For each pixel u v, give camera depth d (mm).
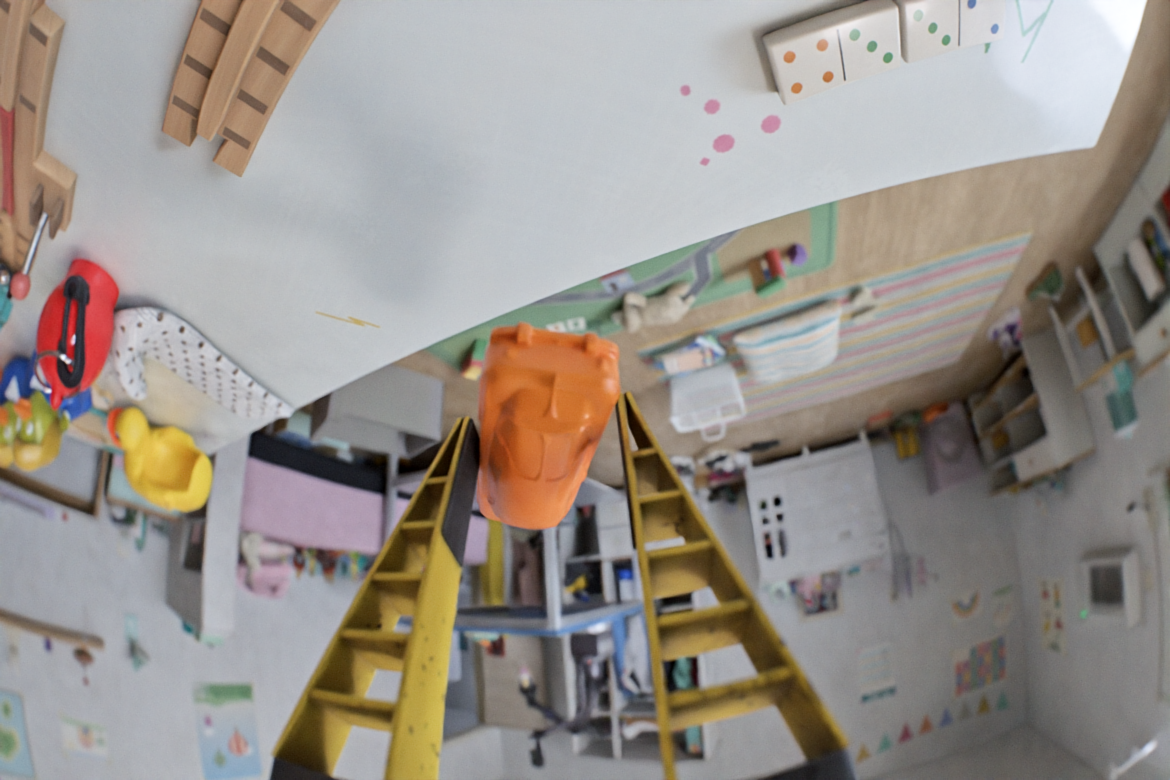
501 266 198
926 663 2405
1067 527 1589
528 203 166
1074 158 634
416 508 107
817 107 128
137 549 1313
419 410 1520
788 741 2694
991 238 1006
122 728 855
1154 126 376
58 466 961
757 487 3162
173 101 77
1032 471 1680
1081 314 1145
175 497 304
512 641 3841
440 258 188
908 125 128
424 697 72
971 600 2380
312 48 91
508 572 3016
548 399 104
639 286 1215
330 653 72
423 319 229
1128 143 488
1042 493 1907
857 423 2738
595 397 106
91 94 59
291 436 1994
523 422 105
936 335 1605
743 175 158
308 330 222
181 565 1354
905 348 1699
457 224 171
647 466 112
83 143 71
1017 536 2282
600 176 157
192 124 89
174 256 144
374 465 2520
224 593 1230
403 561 100
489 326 1330
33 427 123
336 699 64
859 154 145
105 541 1164
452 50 105
